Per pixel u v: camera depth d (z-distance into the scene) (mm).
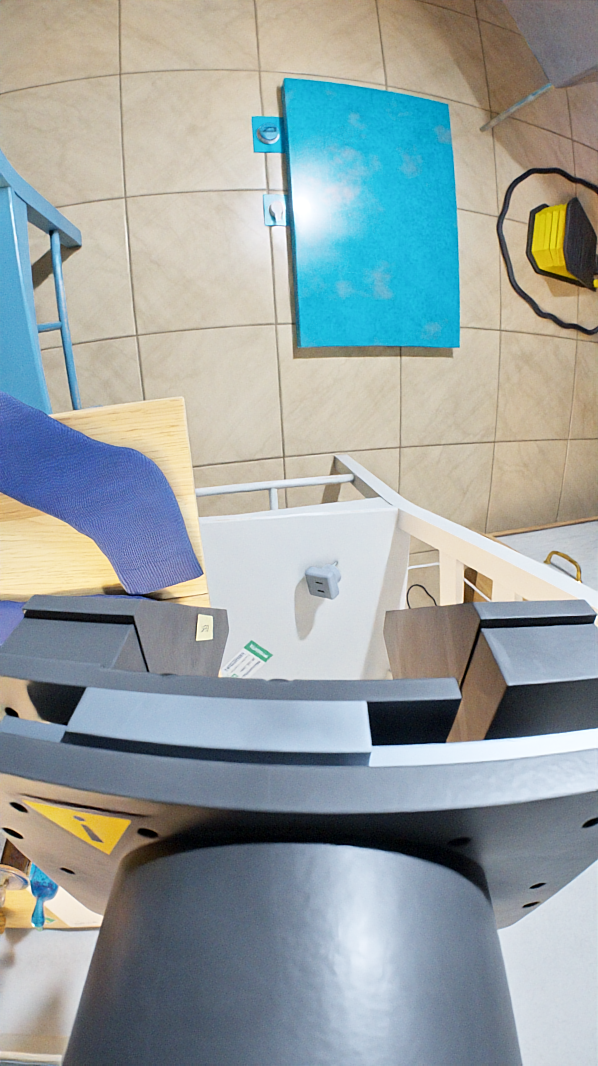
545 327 1084
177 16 597
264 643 737
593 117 826
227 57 668
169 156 753
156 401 289
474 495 1250
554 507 1340
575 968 427
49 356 876
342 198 829
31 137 663
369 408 1083
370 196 836
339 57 703
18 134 652
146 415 291
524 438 1212
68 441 278
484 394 1130
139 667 77
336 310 934
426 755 52
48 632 73
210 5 596
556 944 473
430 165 822
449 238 905
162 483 305
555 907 533
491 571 515
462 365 1084
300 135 752
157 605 87
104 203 768
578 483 1326
